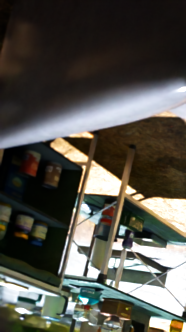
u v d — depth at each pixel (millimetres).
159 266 6731
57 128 1278
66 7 1315
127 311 3879
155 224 3919
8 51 1494
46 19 1372
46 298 3822
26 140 1386
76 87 1214
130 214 3746
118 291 3503
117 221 3467
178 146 3397
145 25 1085
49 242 3396
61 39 1299
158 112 1142
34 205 3489
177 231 4021
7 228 3400
